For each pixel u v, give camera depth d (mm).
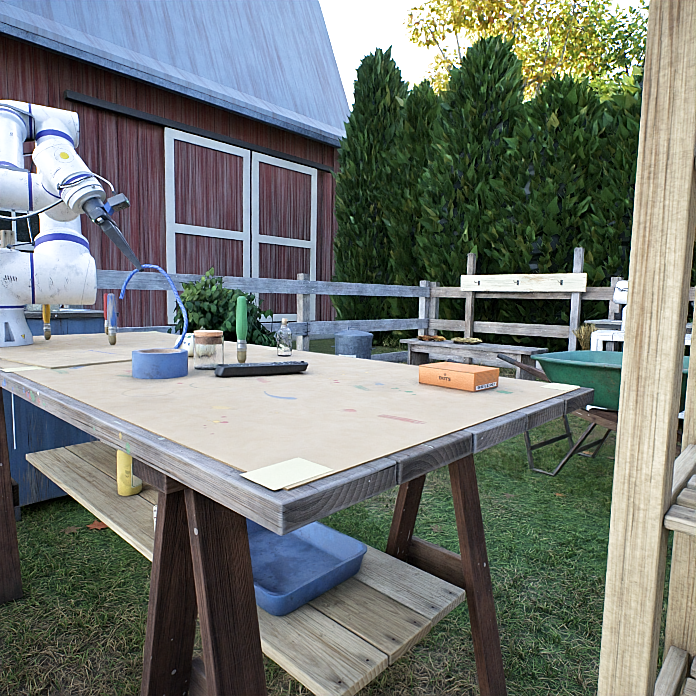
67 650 1230
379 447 535
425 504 2175
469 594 1012
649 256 416
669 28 397
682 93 394
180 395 790
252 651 626
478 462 2715
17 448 1919
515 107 7081
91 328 2081
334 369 1110
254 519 415
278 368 1009
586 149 6385
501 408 741
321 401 766
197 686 763
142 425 605
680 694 717
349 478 448
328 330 5507
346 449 526
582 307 6240
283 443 543
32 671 1168
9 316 1454
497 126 7198
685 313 424
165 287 4082
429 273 7690
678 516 423
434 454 548
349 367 1147
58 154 1245
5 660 1201
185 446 529
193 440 547
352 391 853
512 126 7213
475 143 7260
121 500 1334
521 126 6753
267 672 1170
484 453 2905
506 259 6532
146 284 3964
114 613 1379
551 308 6394
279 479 434
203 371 1043
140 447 559
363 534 1881
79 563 1645
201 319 3336
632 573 440
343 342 5026
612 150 6281
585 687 1163
